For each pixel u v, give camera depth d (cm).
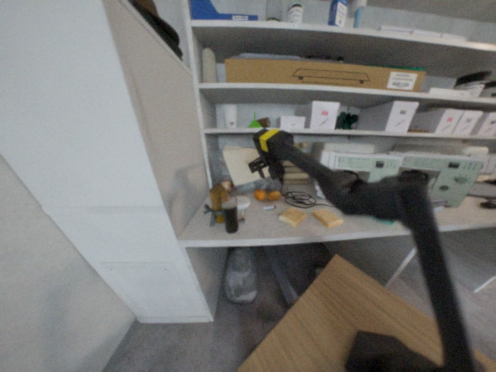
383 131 72.8
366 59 69.0
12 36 20.7
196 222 52.1
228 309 75.8
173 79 42.1
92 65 23.4
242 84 58.2
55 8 19.8
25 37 20.9
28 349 31.6
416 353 18.8
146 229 41.0
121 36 23.7
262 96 71.7
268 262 107.9
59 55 22.4
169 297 57.5
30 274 33.1
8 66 22.4
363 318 28.8
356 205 15.4
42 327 34.4
